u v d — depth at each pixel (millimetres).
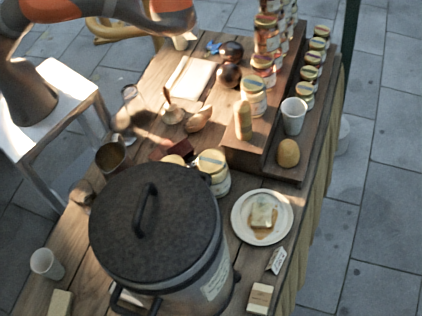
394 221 2004
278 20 1193
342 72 1584
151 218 676
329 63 1465
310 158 1320
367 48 2714
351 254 1946
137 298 759
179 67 1616
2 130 1563
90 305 1136
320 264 1942
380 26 2834
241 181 1306
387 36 2766
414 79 2512
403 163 2183
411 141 2254
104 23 3006
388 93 2471
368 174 2177
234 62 1555
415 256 1882
